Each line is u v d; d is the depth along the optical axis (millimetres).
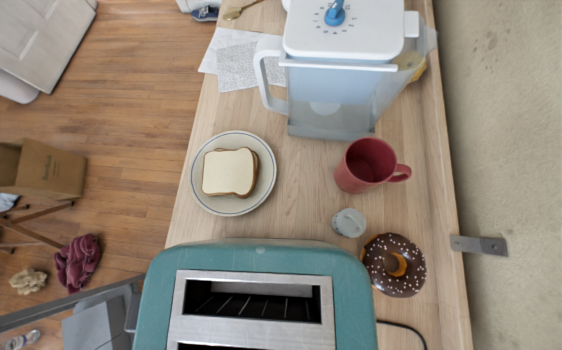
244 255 218
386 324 339
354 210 330
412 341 333
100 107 1635
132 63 1725
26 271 1269
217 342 198
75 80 1742
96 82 1711
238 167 411
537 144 255
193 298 233
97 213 1393
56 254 1246
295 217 404
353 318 193
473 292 328
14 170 1235
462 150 373
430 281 352
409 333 336
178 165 1425
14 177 1229
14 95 1633
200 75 1615
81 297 840
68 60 1792
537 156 254
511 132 288
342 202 403
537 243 247
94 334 958
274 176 411
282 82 489
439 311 338
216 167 416
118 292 1095
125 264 1280
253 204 403
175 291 215
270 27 542
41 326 1234
